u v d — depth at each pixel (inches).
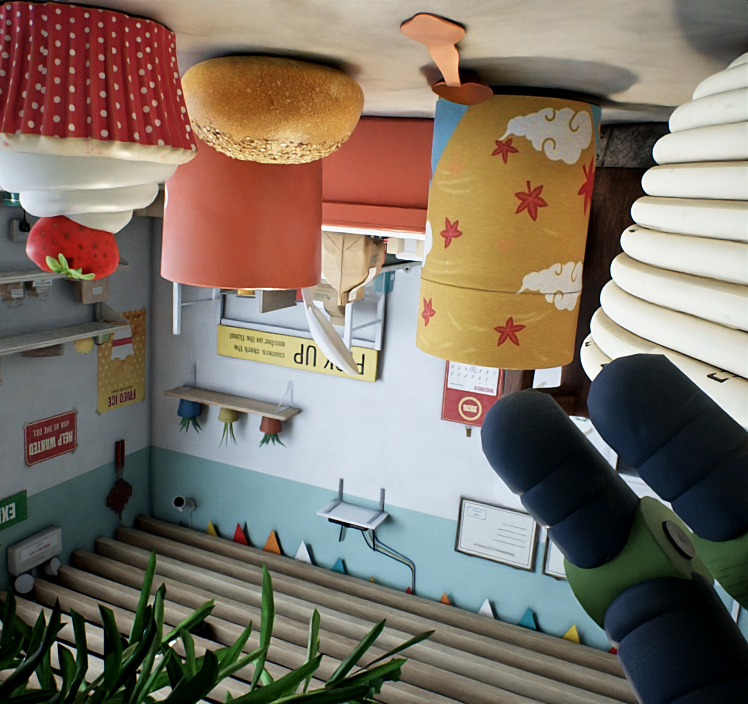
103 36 8.20
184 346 151.67
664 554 3.82
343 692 5.07
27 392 127.34
